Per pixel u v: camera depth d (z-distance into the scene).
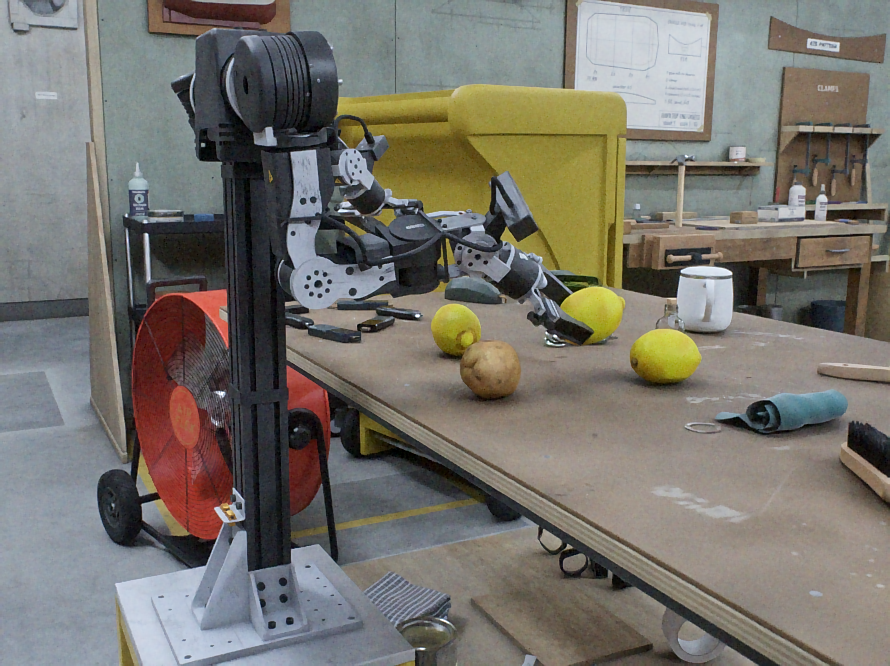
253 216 1.123
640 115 4.604
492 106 2.491
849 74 5.246
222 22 3.567
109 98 3.446
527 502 0.822
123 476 2.566
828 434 0.979
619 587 1.885
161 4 3.459
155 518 2.786
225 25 3.574
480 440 0.947
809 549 0.686
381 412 1.108
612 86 4.494
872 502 0.782
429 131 2.786
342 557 2.523
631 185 4.670
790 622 0.576
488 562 2.012
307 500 2.373
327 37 3.800
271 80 0.933
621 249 2.943
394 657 1.146
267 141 0.972
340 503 2.921
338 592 1.289
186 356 2.567
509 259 1.132
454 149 2.709
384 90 3.957
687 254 3.705
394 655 1.146
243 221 1.119
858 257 4.380
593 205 2.845
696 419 1.032
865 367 1.219
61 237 6.214
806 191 5.240
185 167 3.618
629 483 0.824
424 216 1.097
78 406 4.039
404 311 1.668
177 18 3.487
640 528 0.722
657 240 3.655
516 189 1.109
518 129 2.567
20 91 5.952
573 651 1.626
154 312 2.473
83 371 4.705
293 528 2.719
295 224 0.998
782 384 1.201
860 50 5.276
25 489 3.020
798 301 5.391
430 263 1.082
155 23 3.460
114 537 2.589
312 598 1.270
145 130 3.525
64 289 6.278
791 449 0.926
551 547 2.093
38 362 4.903
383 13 3.897
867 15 5.265
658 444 0.939
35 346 5.320
